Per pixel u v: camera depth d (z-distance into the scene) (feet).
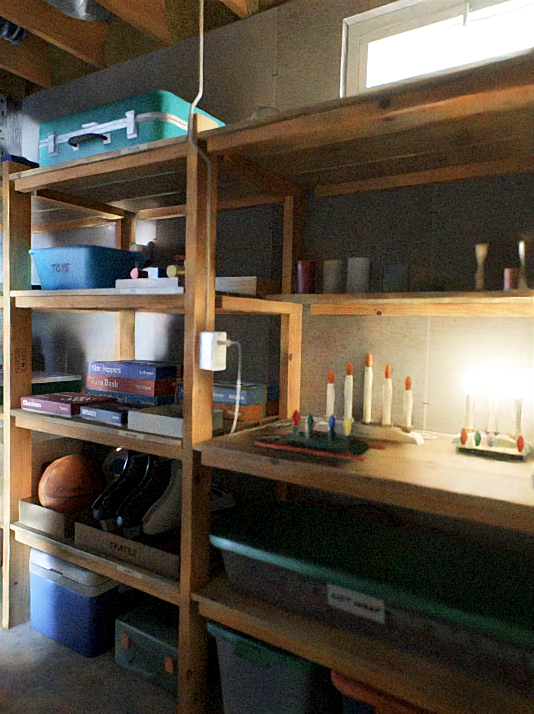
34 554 6.444
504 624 3.498
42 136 6.206
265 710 4.704
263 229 6.676
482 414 5.330
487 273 5.261
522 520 3.353
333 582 4.155
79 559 5.757
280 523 5.217
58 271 6.099
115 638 5.902
